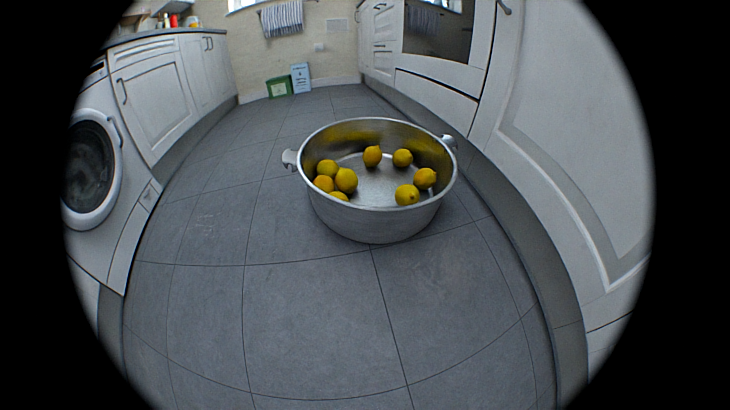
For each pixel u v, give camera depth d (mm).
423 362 194
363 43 1087
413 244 368
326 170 462
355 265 339
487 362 159
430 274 317
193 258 313
